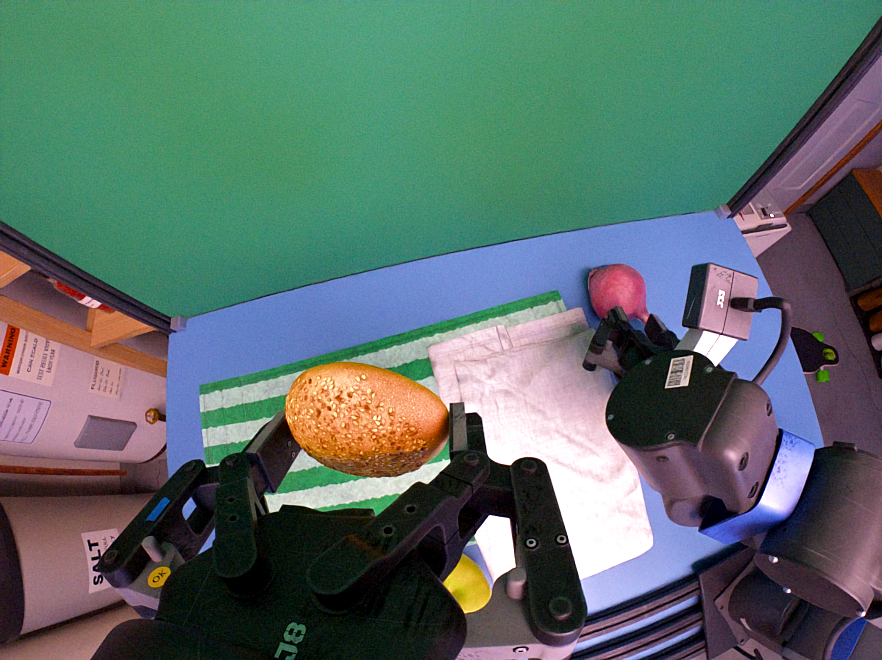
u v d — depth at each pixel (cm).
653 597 27.7
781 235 77.4
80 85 12.8
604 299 35.7
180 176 23.1
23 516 46.2
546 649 5.3
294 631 5.4
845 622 8.0
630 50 19.8
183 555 8.6
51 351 57.1
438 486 9.8
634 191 38.2
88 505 70.1
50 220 20.7
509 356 38.7
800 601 16.8
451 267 44.4
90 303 49.8
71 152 16.5
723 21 16.2
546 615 5.4
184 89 16.7
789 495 9.0
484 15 17.1
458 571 25.9
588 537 30.9
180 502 9.3
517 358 38.5
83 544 58.3
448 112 24.5
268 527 8.4
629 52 20.0
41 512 52.5
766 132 28.1
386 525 7.8
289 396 13.7
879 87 51.5
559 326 39.8
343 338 42.3
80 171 18.3
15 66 9.2
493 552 31.1
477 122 25.9
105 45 11.6
